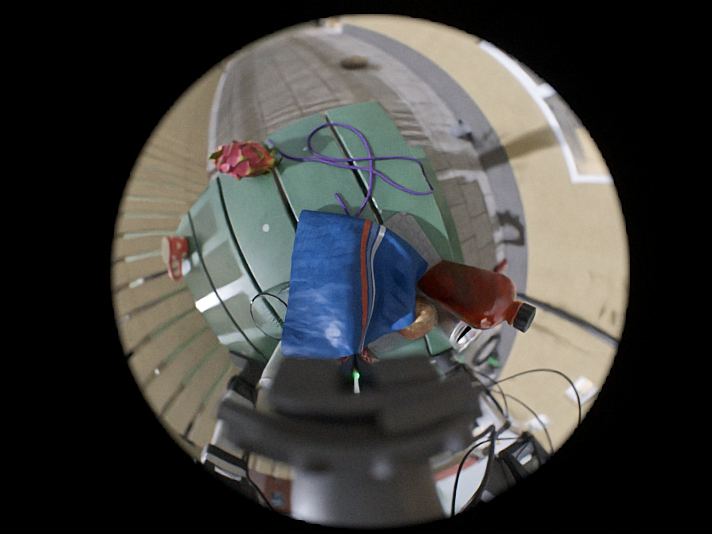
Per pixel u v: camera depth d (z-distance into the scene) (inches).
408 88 24.13
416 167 8.98
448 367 12.07
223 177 6.05
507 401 53.70
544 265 28.39
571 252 14.40
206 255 7.22
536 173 17.33
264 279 8.97
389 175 8.86
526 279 39.70
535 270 33.64
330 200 8.65
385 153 8.35
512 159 23.07
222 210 6.86
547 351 26.25
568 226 13.29
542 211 22.28
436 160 34.87
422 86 23.68
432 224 10.30
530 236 31.81
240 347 9.71
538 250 29.82
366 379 1.97
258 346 10.06
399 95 25.44
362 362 3.56
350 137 7.58
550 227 21.22
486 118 19.45
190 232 6.11
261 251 8.48
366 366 3.15
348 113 6.82
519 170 23.22
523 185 25.16
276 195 7.78
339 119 6.90
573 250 13.34
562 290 20.44
